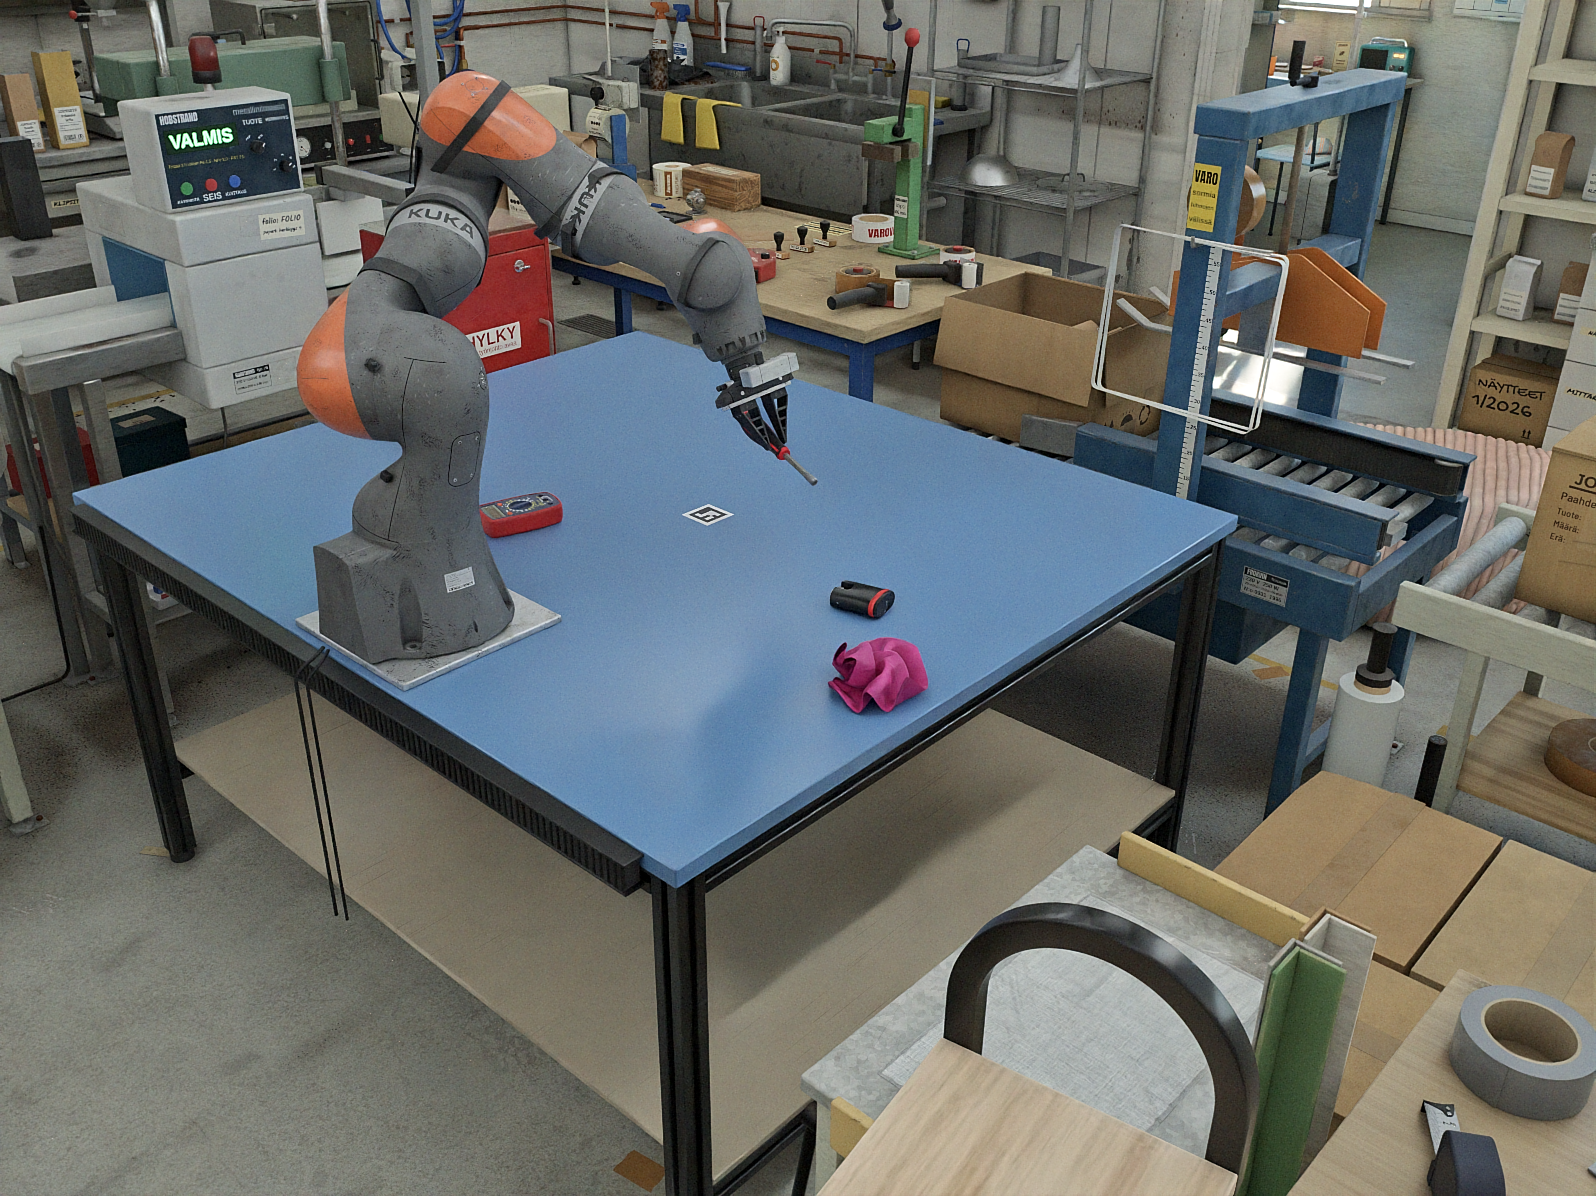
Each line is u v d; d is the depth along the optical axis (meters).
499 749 1.796
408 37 6.318
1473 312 4.234
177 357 2.998
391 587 1.944
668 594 2.169
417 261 1.926
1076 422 3.009
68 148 4.799
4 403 3.114
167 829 2.778
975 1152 0.817
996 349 3.078
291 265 3.048
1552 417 3.880
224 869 2.805
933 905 2.367
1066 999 1.490
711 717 1.866
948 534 2.367
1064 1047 1.430
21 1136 2.226
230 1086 2.318
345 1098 2.299
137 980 2.531
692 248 2.032
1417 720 3.324
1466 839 2.221
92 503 2.445
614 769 1.760
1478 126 7.299
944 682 1.949
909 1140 0.824
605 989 2.187
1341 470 3.007
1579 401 3.820
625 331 4.629
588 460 2.634
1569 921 2.051
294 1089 2.314
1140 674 3.496
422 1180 2.160
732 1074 2.039
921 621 2.102
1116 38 5.032
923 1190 0.793
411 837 2.515
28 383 2.796
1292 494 2.672
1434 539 2.858
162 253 2.930
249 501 2.458
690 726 1.847
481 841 2.507
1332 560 2.649
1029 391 3.080
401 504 1.910
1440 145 7.452
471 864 2.451
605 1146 2.219
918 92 3.480
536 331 3.327
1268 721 3.314
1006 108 5.391
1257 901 1.566
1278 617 2.707
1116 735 3.256
